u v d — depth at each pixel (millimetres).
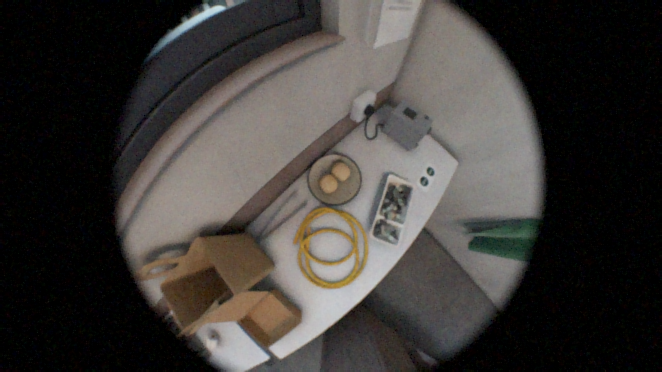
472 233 581
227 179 234
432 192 457
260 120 204
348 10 137
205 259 304
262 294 315
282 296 358
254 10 101
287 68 167
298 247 418
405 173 483
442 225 926
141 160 107
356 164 472
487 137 332
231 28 103
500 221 436
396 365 380
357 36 193
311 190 450
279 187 434
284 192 476
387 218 383
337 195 458
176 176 142
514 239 366
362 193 466
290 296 368
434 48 283
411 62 378
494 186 400
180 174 146
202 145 152
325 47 177
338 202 438
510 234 354
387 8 163
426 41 283
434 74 350
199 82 119
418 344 812
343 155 484
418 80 413
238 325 345
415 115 424
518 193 307
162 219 151
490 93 242
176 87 104
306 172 496
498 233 417
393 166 493
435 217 944
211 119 139
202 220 241
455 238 871
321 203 461
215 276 375
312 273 384
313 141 388
